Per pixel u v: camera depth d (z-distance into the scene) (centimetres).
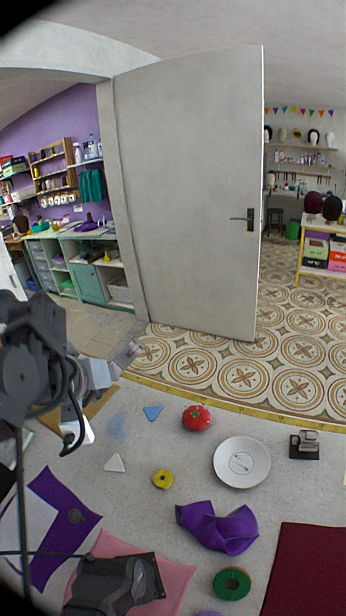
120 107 119.8
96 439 49.2
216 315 196.7
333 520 34.1
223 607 22.1
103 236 187.5
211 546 30.2
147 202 157.2
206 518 35.9
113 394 60.4
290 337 207.1
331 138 312.8
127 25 77.4
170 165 137.2
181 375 176.0
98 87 111.3
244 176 129.4
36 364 18.3
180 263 178.7
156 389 62.3
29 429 48.0
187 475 43.8
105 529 32.7
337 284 280.6
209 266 172.5
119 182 151.7
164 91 108.8
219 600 23.3
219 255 165.0
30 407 15.8
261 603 22.5
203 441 50.4
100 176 198.3
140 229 171.8
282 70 171.3
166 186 146.5
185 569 28.0
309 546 30.4
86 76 92.8
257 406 57.8
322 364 180.4
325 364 180.2
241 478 42.4
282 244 386.8
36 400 17.1
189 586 25.4
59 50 65.5
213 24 89.5
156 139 128.9
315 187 387.2
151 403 58.6
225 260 165.8
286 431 51.8
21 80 99.8
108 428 52.0
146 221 166.3
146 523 34.9
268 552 30.6
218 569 28.2
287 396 158.6
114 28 77.2
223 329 203.1
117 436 50.4
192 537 33.3
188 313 205.2
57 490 37.4
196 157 130.1
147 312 219.2
